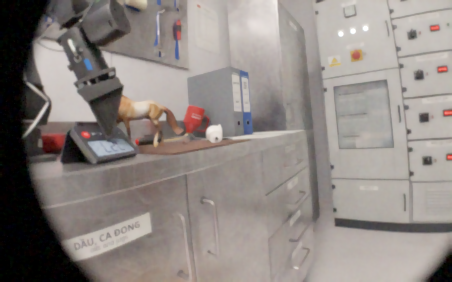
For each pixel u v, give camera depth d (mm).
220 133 567
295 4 2425
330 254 1356
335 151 1719
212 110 975
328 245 1471
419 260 1099
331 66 1747
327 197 2203
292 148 956
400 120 1447
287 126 1272
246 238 582
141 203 334
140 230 324
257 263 616
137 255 311
